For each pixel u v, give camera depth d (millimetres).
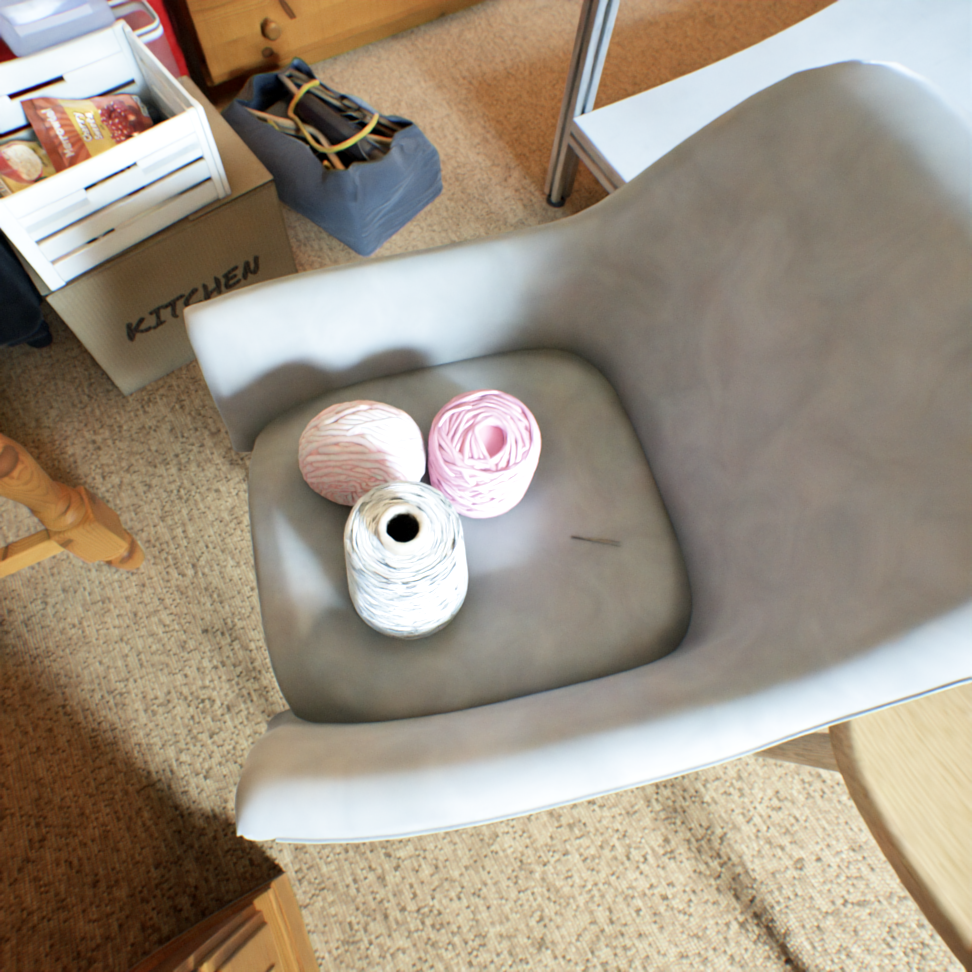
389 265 695
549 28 1762
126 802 1025
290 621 659
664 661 625
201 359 682
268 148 1425
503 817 509
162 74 1009
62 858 997
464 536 686
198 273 1186
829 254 505
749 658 538
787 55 1353
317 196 1381
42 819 1017
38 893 982
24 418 1295
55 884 985
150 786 1034
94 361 1348
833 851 1002
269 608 679
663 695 541
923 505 448
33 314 1254
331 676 635
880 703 483
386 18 1640
